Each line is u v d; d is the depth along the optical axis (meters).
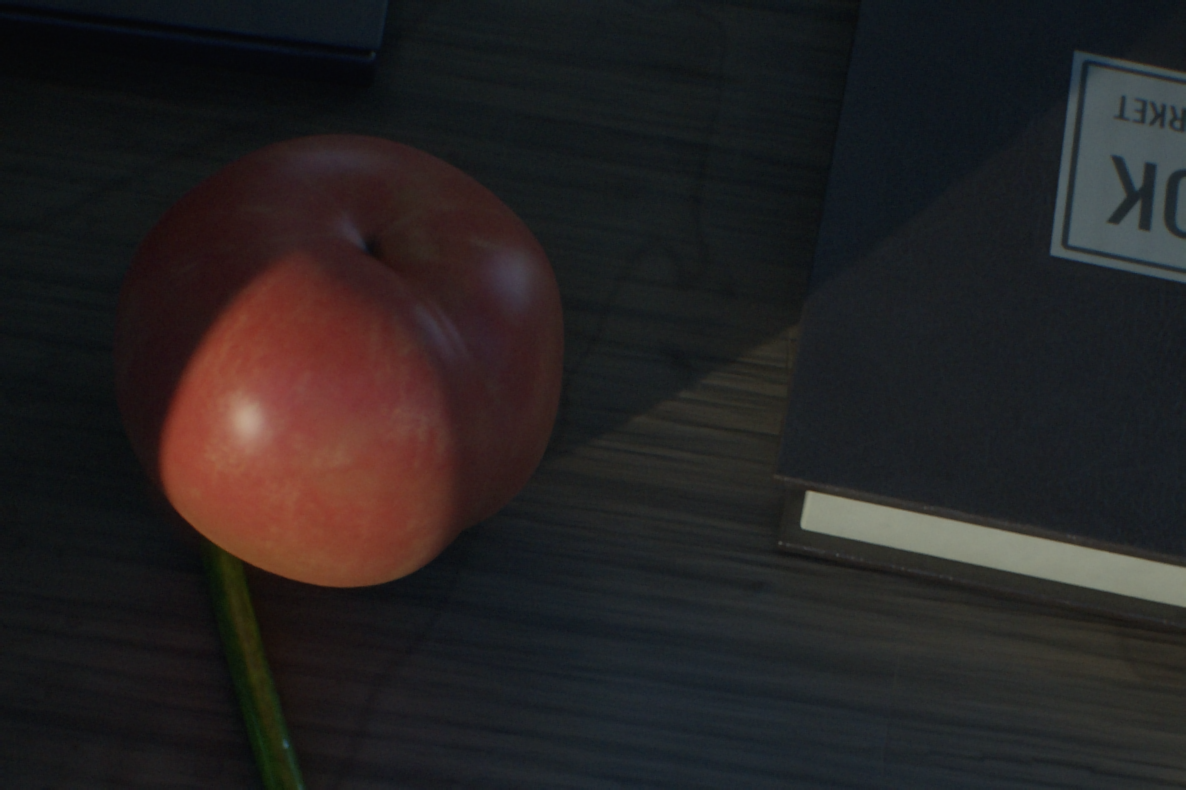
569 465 0.562
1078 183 0.588
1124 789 0.536
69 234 0.579
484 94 0.615
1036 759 0.537
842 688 0.541
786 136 0.619
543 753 0.525
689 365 0.580
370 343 0.481
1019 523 0.537
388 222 0.497
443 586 0.543
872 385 0.552
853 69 0.598
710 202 0.605
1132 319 0.569
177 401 0.488
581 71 0.622
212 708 0.522
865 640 0.548
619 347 0.580
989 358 0.559
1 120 0.594
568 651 0.538
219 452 0.485
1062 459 0.547
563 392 0.572
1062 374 0.559
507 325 0.496
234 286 0.483
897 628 0.550
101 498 0.544
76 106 0.599
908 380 0.553
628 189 0.604
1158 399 0.558
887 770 0.532
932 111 0.594
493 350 0.495
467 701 0.529
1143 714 0.546
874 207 0.577
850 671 0.543
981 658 0.548
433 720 0.526
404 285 0.489
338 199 0.495
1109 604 0.556
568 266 0.591
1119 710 0.546
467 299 0.493
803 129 0.620
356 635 0.534
